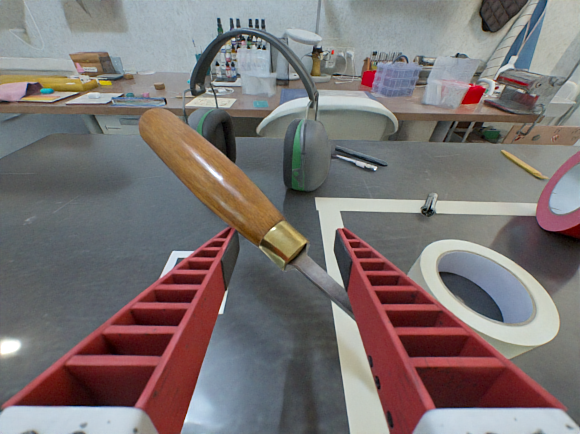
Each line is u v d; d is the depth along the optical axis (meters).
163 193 0.367
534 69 1.424
